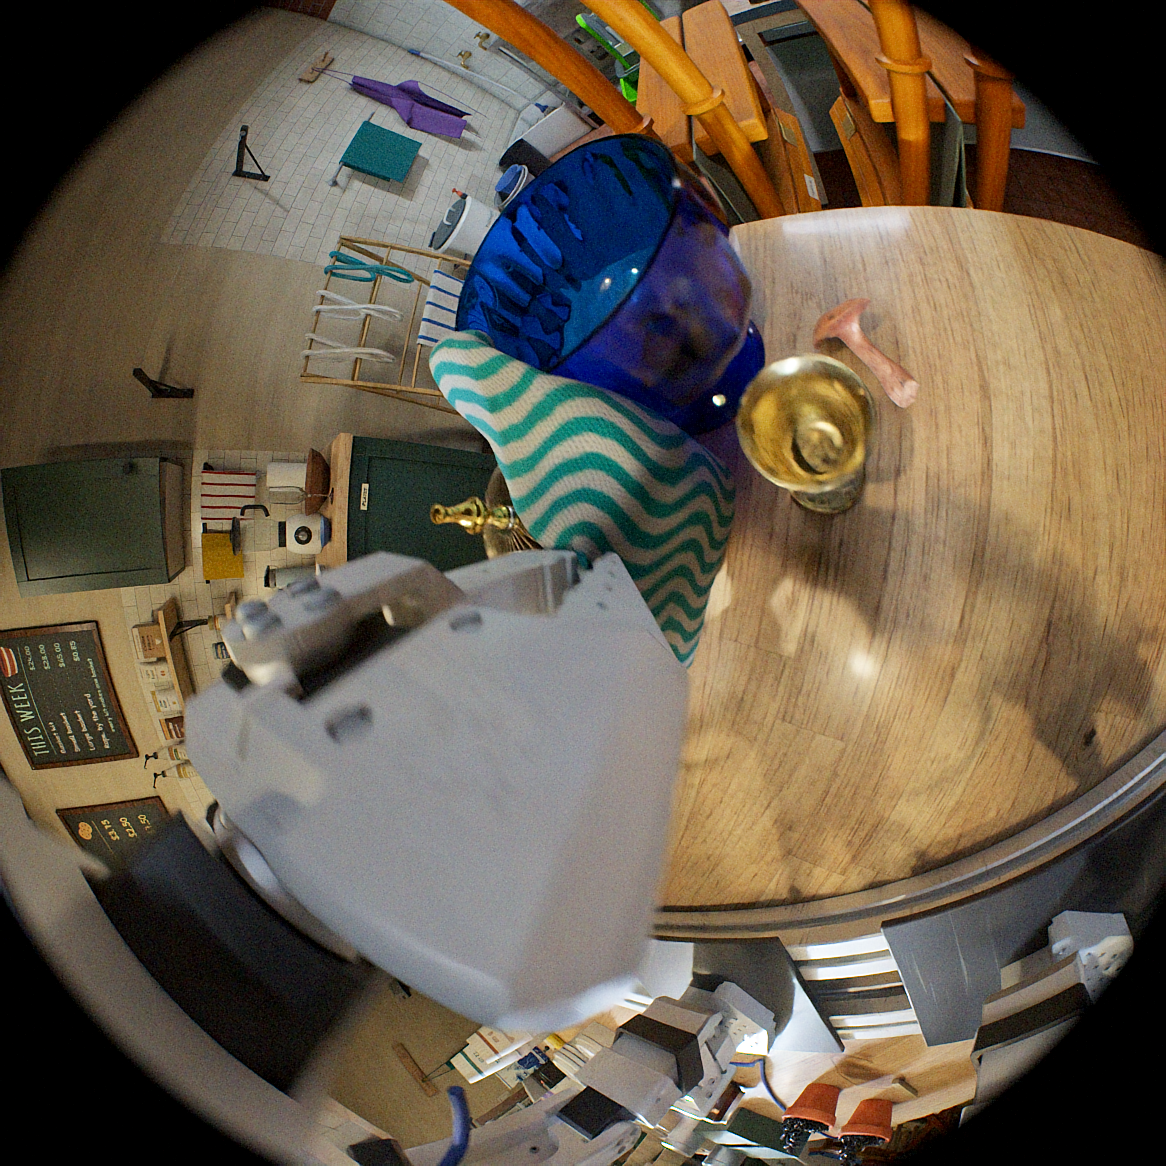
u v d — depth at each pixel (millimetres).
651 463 105
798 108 382
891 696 128
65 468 312
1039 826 57
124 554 572
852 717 142
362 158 786
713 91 85
